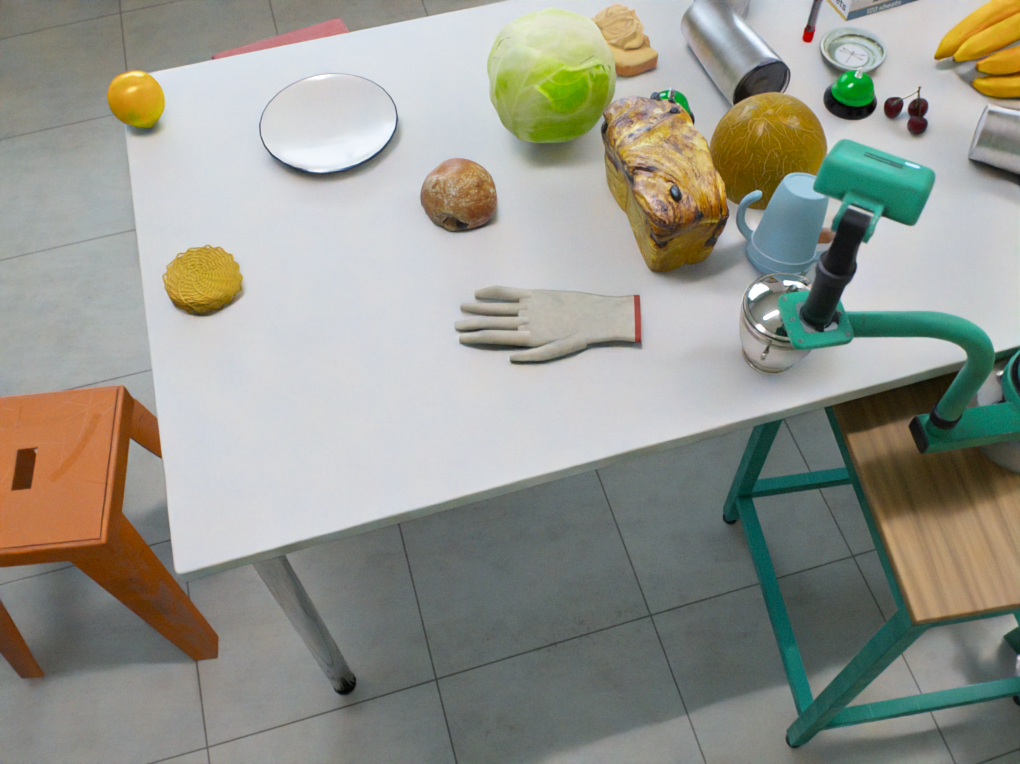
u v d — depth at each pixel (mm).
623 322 1189
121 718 1701
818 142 1255
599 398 1155
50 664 1751
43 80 2553
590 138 1378
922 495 1177
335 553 1856
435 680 1729
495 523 1884
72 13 2694
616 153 1215
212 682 1733
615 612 1789
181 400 1161
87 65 2580
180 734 1686
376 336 1206
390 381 1171
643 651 1751
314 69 1458
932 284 1237
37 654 1761
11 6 2719
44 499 1438
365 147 1367
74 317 2152
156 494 1926
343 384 1170
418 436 1132
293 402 1158
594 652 1751
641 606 1795
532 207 1313
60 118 2478
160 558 1856
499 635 1769
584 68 1239
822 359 1180
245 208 1317
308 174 1348
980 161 1322
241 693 1722
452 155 1364
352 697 1716
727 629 1771
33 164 2395
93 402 1524
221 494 1096
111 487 1450
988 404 1188
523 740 1675
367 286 1247
